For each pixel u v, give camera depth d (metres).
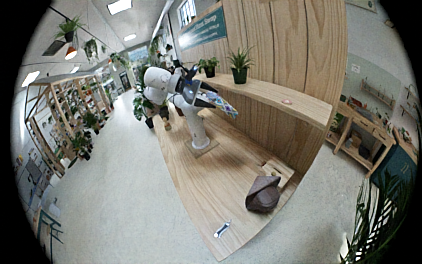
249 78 0.566
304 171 0.489
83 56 3.937
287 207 1.053
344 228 0.508
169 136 0.956
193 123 0.667
